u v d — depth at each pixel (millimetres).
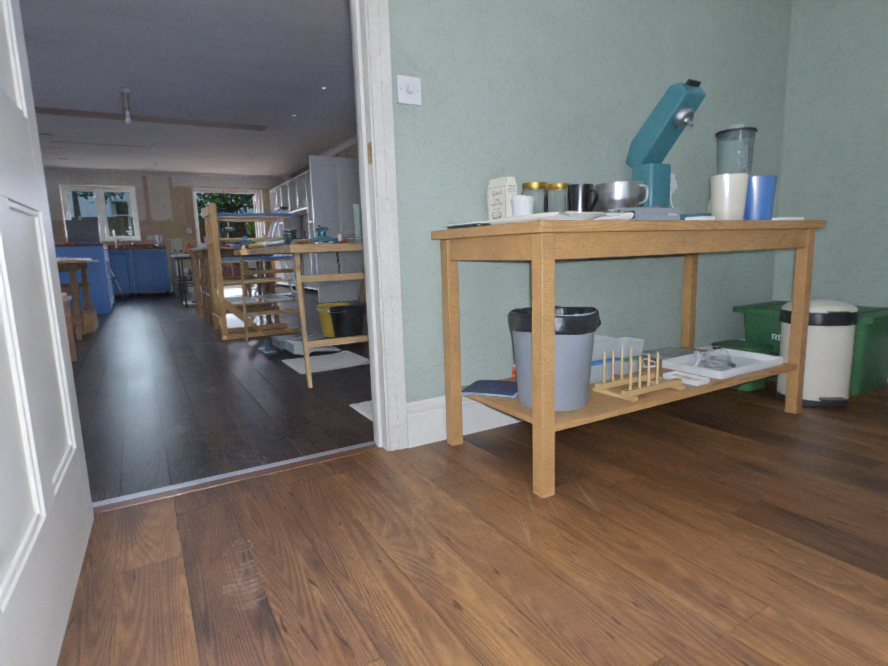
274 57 4607
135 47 4292
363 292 7369
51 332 1220
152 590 1108
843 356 2124
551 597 1045
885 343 2335
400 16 1679
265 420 2229
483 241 1591
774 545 1197
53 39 4087
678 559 1156
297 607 1040
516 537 1265
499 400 1705
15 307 901
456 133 1828
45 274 1201
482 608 1019
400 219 1762
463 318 1933
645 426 2004
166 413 2377
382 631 966
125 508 1479
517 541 1248
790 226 1864
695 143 2457
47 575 907
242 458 1817
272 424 2173
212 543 1283
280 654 919
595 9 2068
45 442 997
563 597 1043
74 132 7036
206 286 5229
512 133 1943
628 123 2229
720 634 932
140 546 1280
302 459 1782
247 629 983
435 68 1760
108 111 6102
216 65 4753
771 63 2673
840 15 2523
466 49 1809
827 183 2644
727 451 1740
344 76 5162
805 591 1038
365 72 1664
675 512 1358
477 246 1621
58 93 5394
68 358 1311
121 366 3466
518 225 1384
